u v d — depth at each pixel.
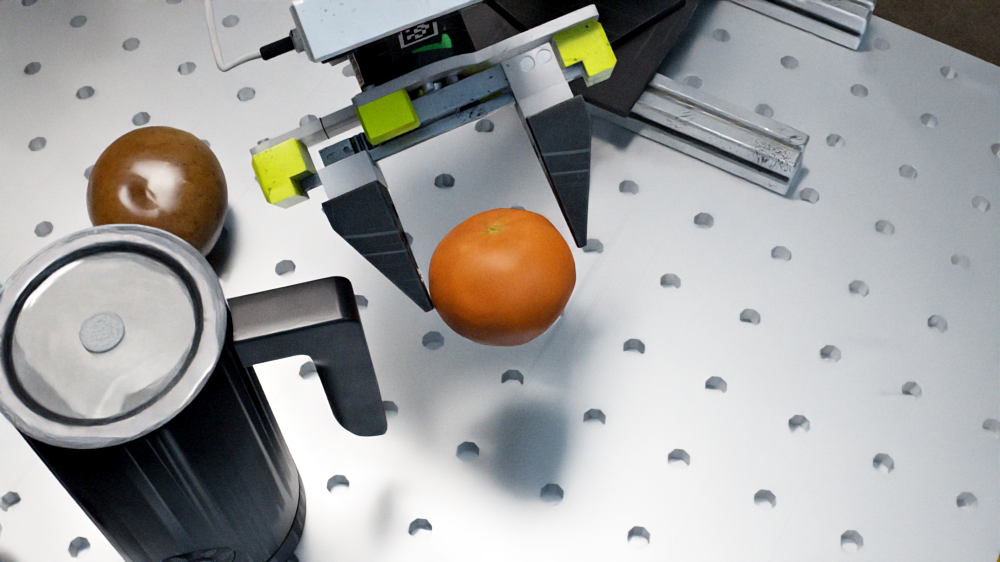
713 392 0.648
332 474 0.606
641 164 0.718
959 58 0.772
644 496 0.602
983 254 0.685
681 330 0.655
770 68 0.762
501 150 0.722
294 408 0.627
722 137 0.692
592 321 0.658
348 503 0.598
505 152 0.722
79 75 0.756
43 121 0.734
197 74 0.756
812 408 0.629
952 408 0.629
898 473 0.609
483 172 0.713
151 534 0.479
